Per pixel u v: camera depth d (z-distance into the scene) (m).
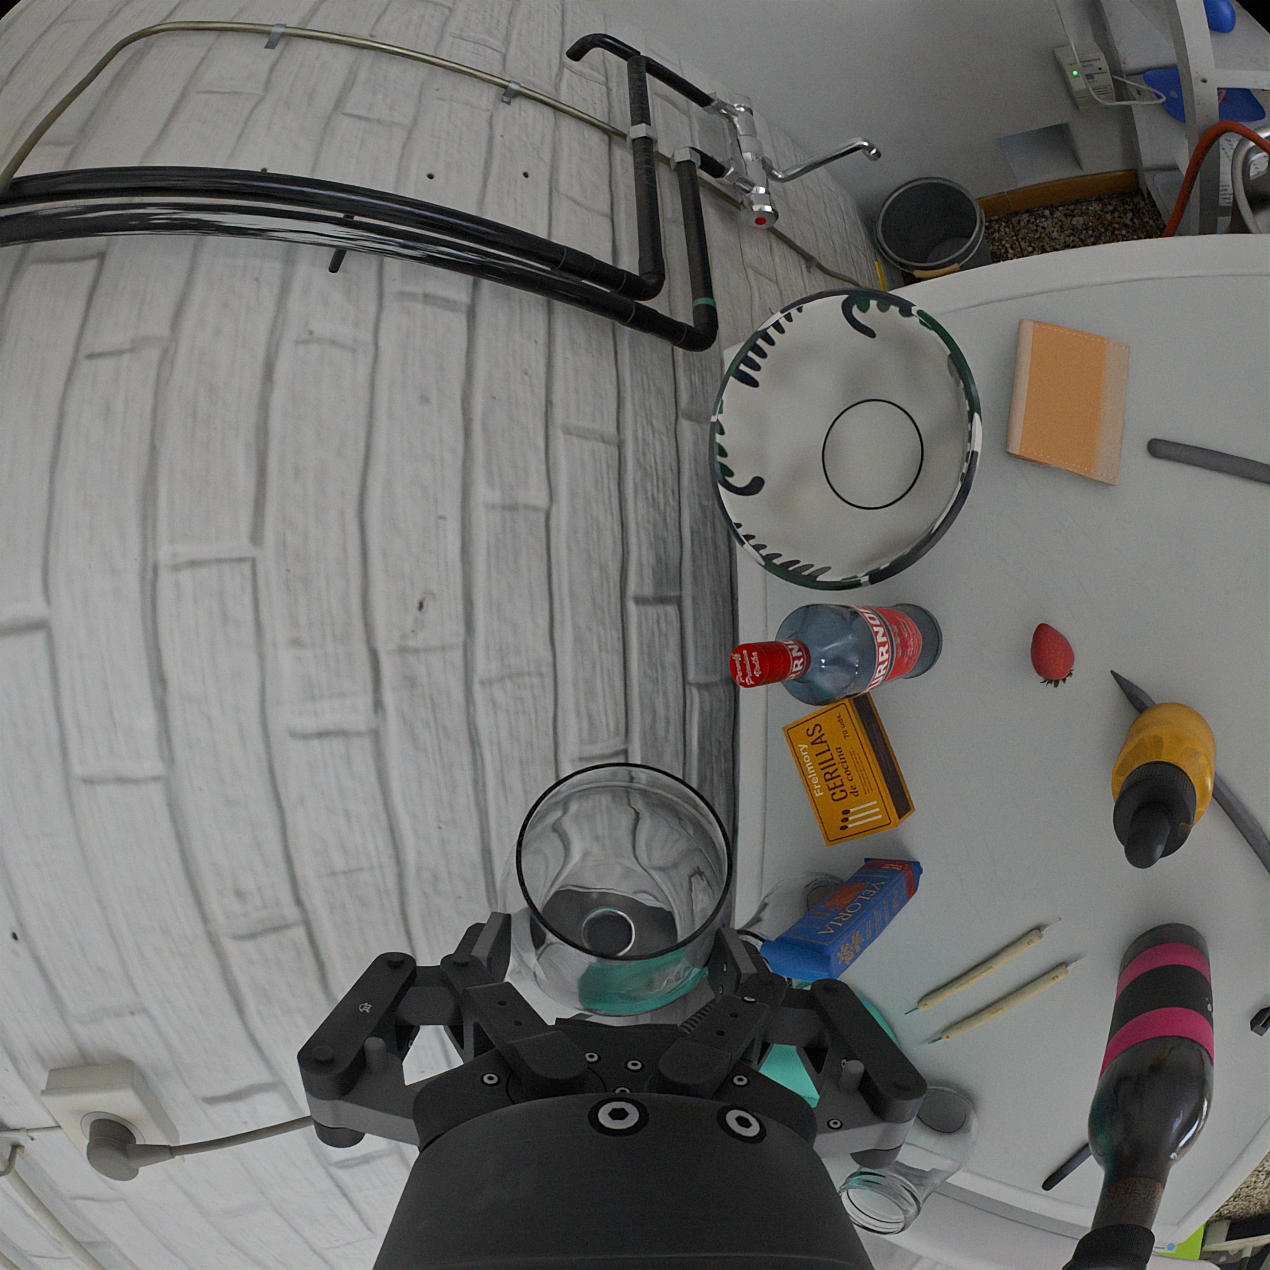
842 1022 0.113
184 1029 0.227
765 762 0.360
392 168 0.281
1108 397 0.162
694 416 0.510
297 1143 0.262
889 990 0.286
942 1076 0.249
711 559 0.527
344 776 0.313
